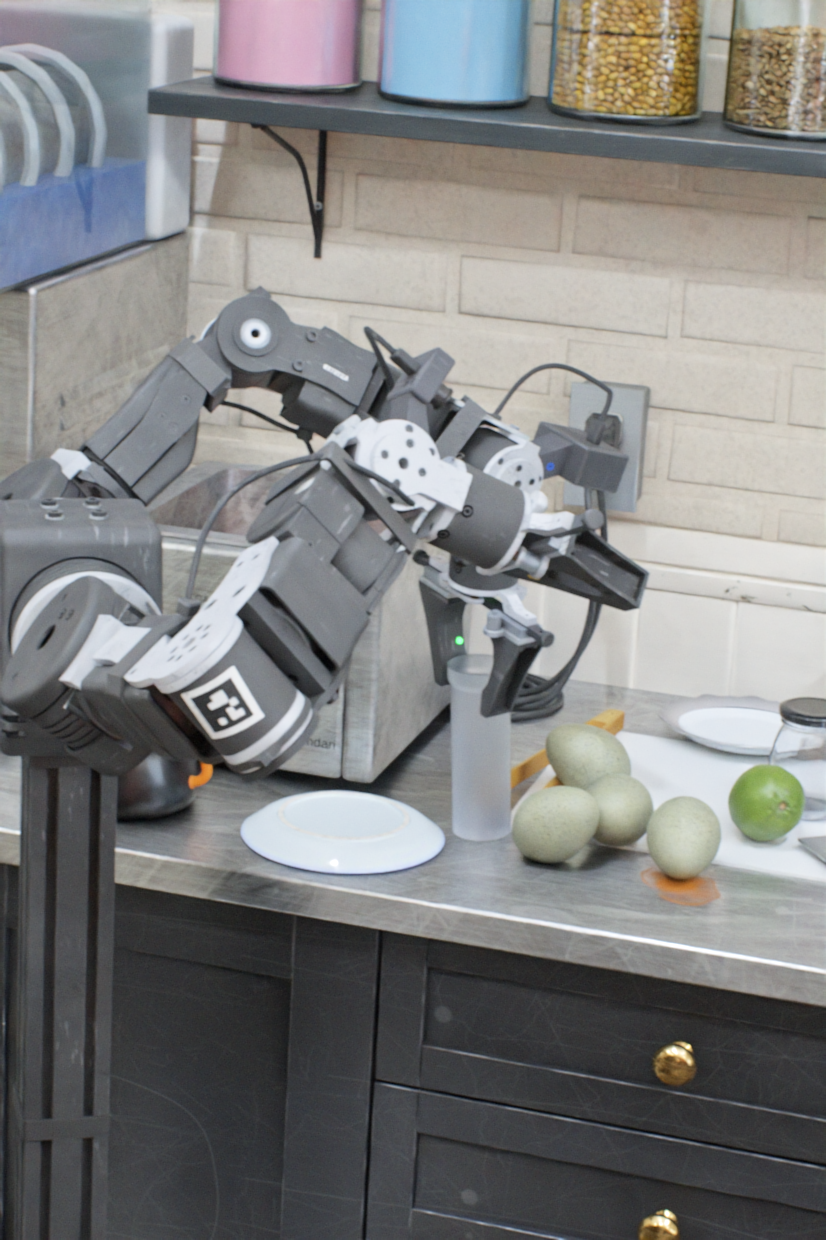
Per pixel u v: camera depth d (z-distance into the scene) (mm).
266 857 2188
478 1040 2197
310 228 2641
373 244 2626
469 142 2339
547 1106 2185
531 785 2384
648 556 2618
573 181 2553
